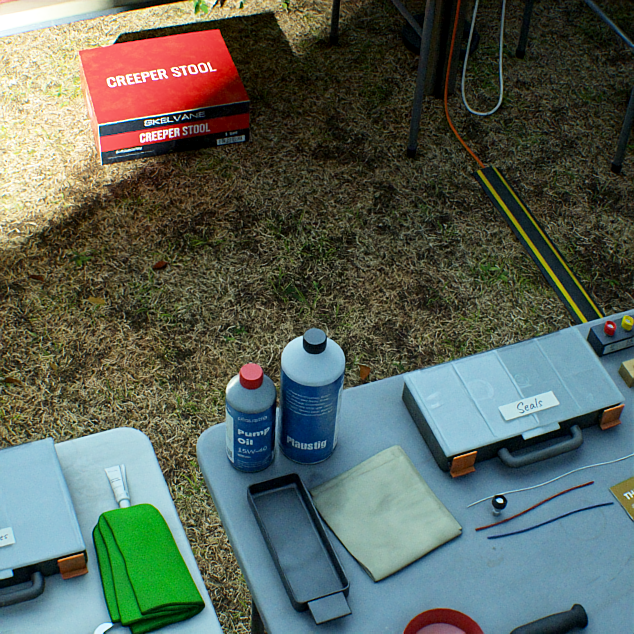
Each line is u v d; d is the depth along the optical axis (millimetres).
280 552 1582
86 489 1658
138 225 3097
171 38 3428
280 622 1513
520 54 3696
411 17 3100
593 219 3215
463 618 1506
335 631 1508
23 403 2684
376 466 1682
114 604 1522
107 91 3241
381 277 3016
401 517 1626
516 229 3155
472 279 3027
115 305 2904
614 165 3331
